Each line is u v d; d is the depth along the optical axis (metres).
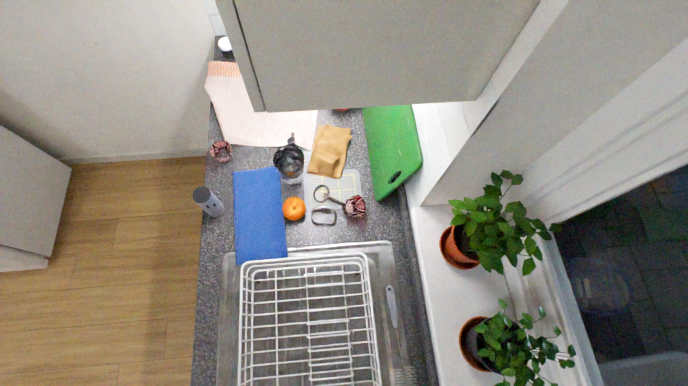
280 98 0.485
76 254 1.858
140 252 1.870
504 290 0.809
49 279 1.805
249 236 0.986
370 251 0.979
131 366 1.656
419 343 0.891
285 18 0.362
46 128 1.729
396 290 0.937
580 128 0.556
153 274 1.826
